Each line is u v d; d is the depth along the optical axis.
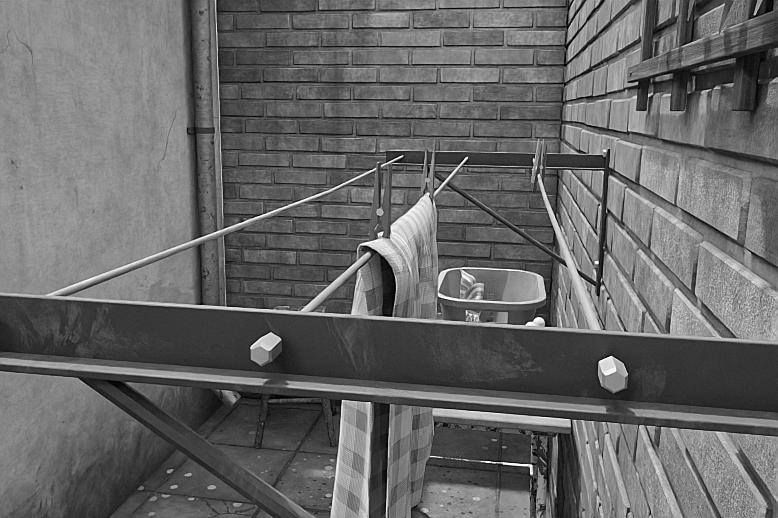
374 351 0.283
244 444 2.911
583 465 1.592
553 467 2.467
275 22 2.997
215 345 0.295
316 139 3.061
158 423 0.305
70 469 2.158
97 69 2.199
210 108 2.822
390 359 0.283
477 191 2.988
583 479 1.557
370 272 0.484
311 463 2.760
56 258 2.044
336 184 3.087
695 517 0.671
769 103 0.518
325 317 0.284
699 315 0.695
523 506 2.477
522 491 2.575
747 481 0.530
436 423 1.714
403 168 3.025
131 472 2.518
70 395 2.141
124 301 0.301
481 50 2.867
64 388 2.110
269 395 2.877
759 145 0.535
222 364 0.297
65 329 0.307
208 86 2.801
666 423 0.255
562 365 0.271
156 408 0.308
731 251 0.614
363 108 2.999
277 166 3.120
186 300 2.886
